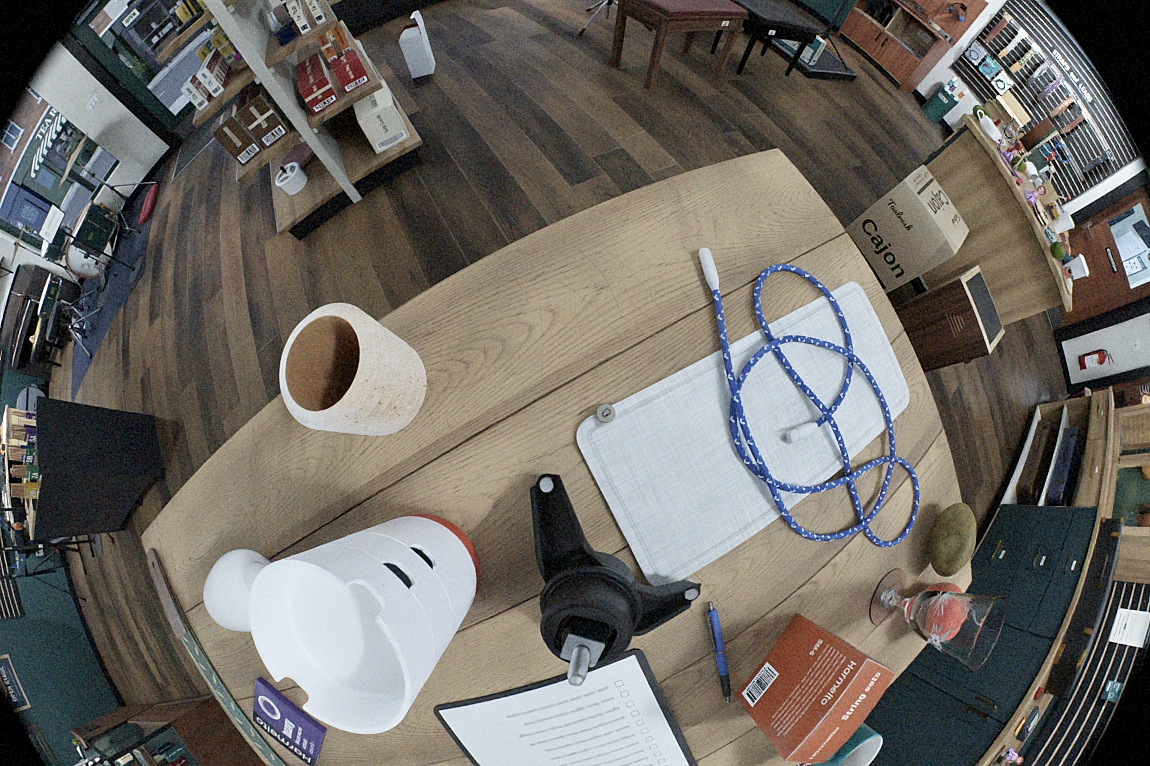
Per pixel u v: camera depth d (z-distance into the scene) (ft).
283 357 0.672
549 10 4.671
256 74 1.475
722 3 2.777
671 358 1.040
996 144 1.323
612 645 0.639
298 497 0.978
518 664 0.930
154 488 3.436
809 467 0.994
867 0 2.154
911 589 0.947
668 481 0.988
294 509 0.973
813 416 1.013
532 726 0.887
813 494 0.996
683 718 0.904
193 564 0.926
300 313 3.772
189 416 3.595
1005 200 1.549
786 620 0.946
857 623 0.937
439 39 4.514
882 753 1.760
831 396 1.022
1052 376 3.933
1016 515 2.654
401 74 4.351
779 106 4.342
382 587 0.464
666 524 0.974
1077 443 1.955
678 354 1.042
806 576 0.964
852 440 1.005
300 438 1.001
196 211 4.063
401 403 0.867
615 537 0.981
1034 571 1.667
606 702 0.901
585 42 4.457
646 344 1.044
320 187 3.544
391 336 0.800
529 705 0.898
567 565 0.818
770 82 4.450
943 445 1.018
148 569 3.236
